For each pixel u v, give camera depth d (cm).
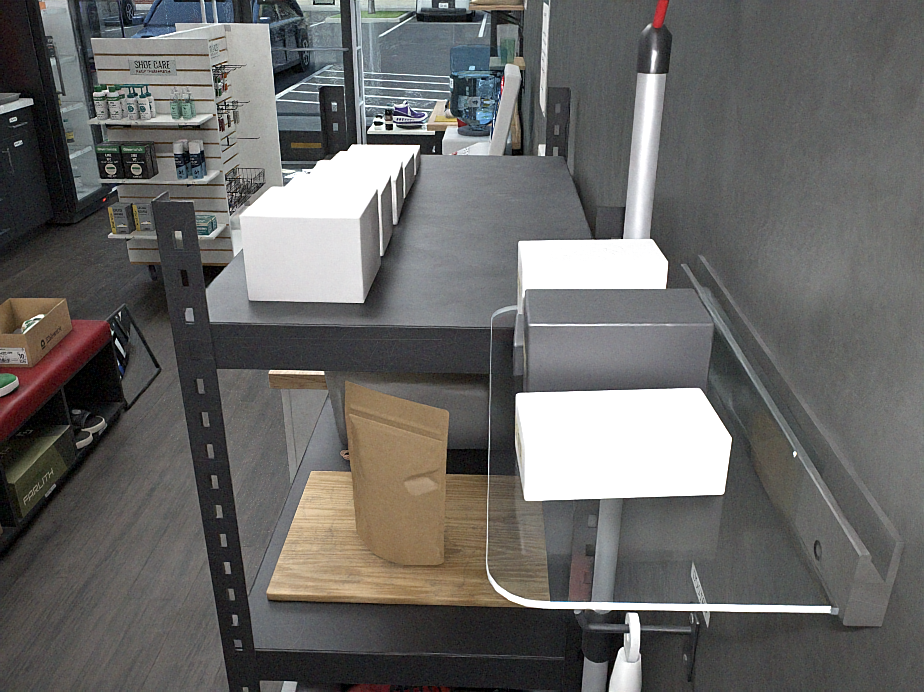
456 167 141.3
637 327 39.5
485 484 126.2
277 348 80.5
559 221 111.5
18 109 534.8
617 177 96.2
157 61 431.9
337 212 82.2
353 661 97.4
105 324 324.4
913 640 27.7
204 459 85.9
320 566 108.9
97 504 288.0
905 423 28.5
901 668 28.4
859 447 32.0
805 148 38.1
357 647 97.6
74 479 302.0
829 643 34.4
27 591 247.9
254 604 104.1
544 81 238.0
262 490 296.0
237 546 90.6
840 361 33.9
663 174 70.0
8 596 245.9
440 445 101.5
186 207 74.5
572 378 40.8
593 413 37.6
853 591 29.3
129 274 502.4
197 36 492.1
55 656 224.6
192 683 216.3
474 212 115.5
